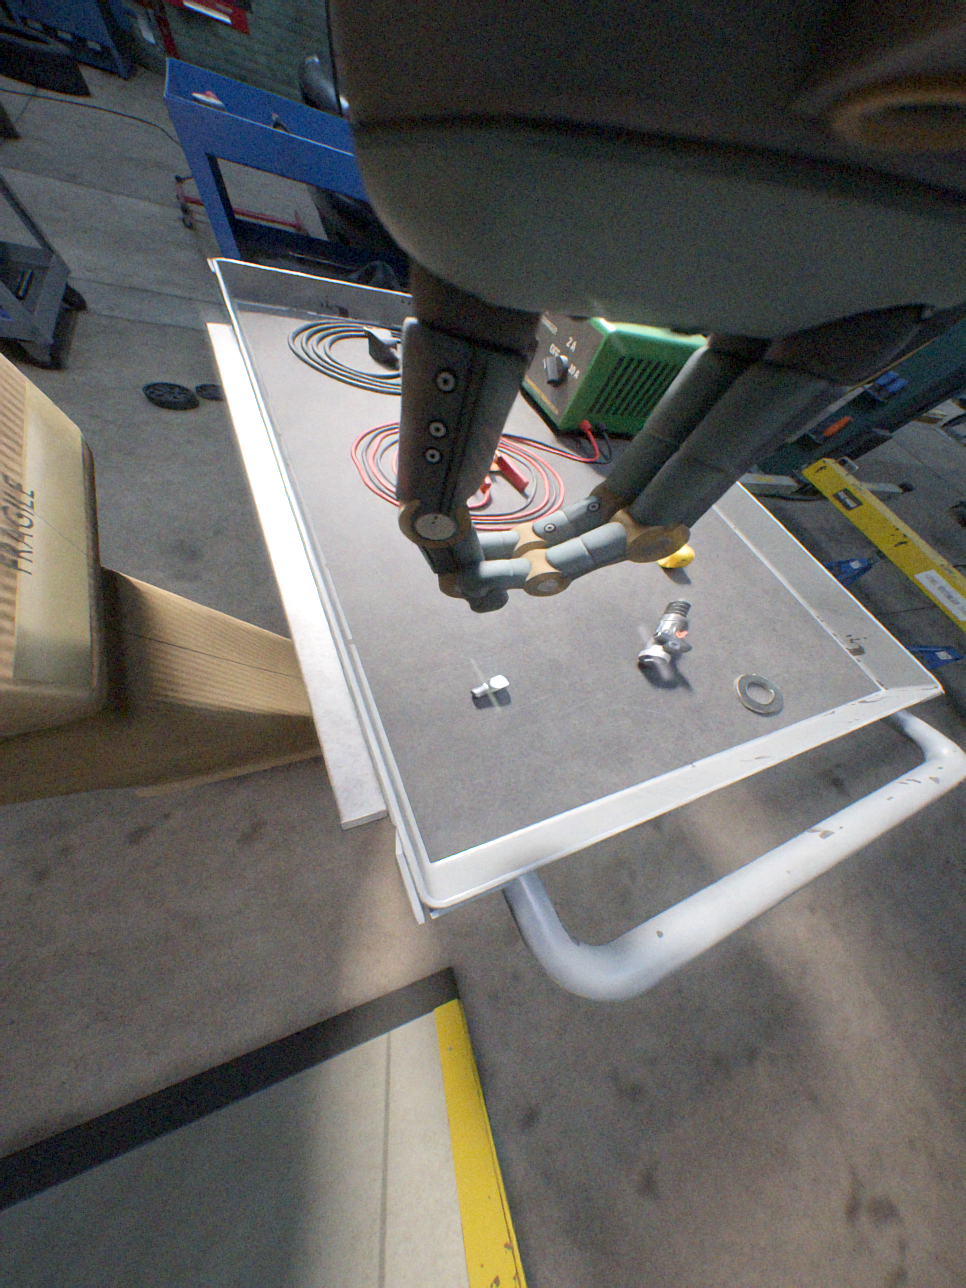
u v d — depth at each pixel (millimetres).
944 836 1262
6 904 652
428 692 224
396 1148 453
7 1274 401
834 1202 732
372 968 731
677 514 67
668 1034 798
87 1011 616
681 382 62
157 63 3377
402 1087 528
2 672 112
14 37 2339
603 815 197
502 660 249
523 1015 754
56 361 1268
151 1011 633
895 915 1071
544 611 280
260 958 699
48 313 1216
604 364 330
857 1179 758
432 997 686
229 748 406
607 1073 742
